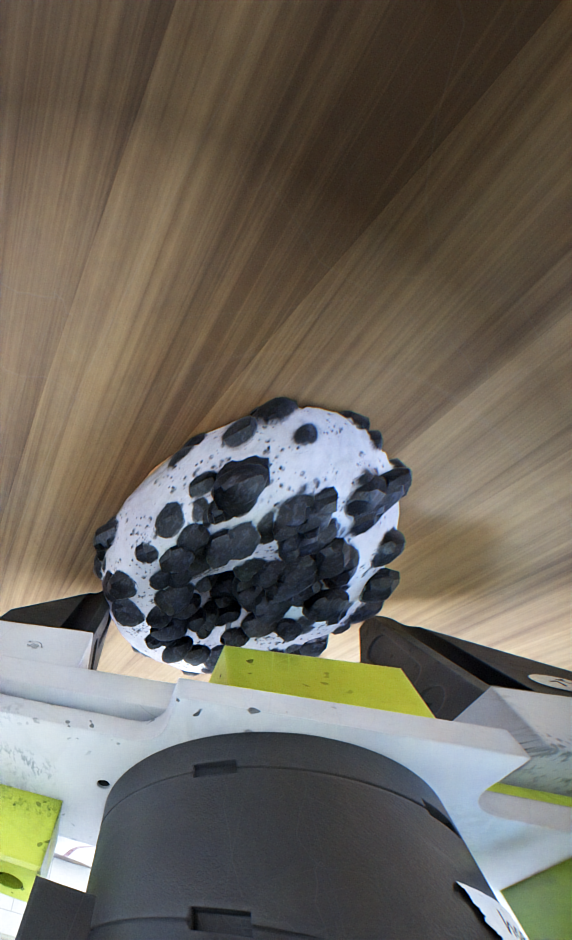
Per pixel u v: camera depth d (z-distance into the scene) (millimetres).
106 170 68
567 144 56
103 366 92
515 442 84
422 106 56
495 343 73
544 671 86
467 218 63
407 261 68
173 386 91
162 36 57
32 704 78
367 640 119
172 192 68
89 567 144
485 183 60
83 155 67
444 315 72
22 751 82
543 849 54
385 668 62
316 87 57
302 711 55
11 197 73
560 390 76
